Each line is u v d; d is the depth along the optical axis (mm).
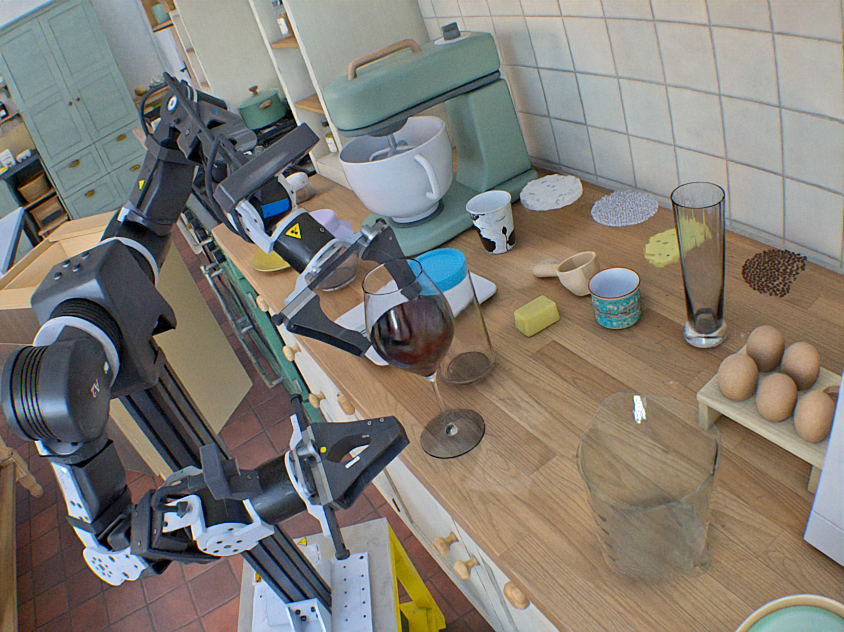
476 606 1322
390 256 701
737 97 768
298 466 549
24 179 5346
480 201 1065
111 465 621
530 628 943
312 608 1018
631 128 997
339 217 1383
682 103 867
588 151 1131
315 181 1627
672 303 818
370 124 1023
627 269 818
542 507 625
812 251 782
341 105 1005
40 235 5158
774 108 721
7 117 4878
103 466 610
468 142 1171
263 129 2355
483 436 733
